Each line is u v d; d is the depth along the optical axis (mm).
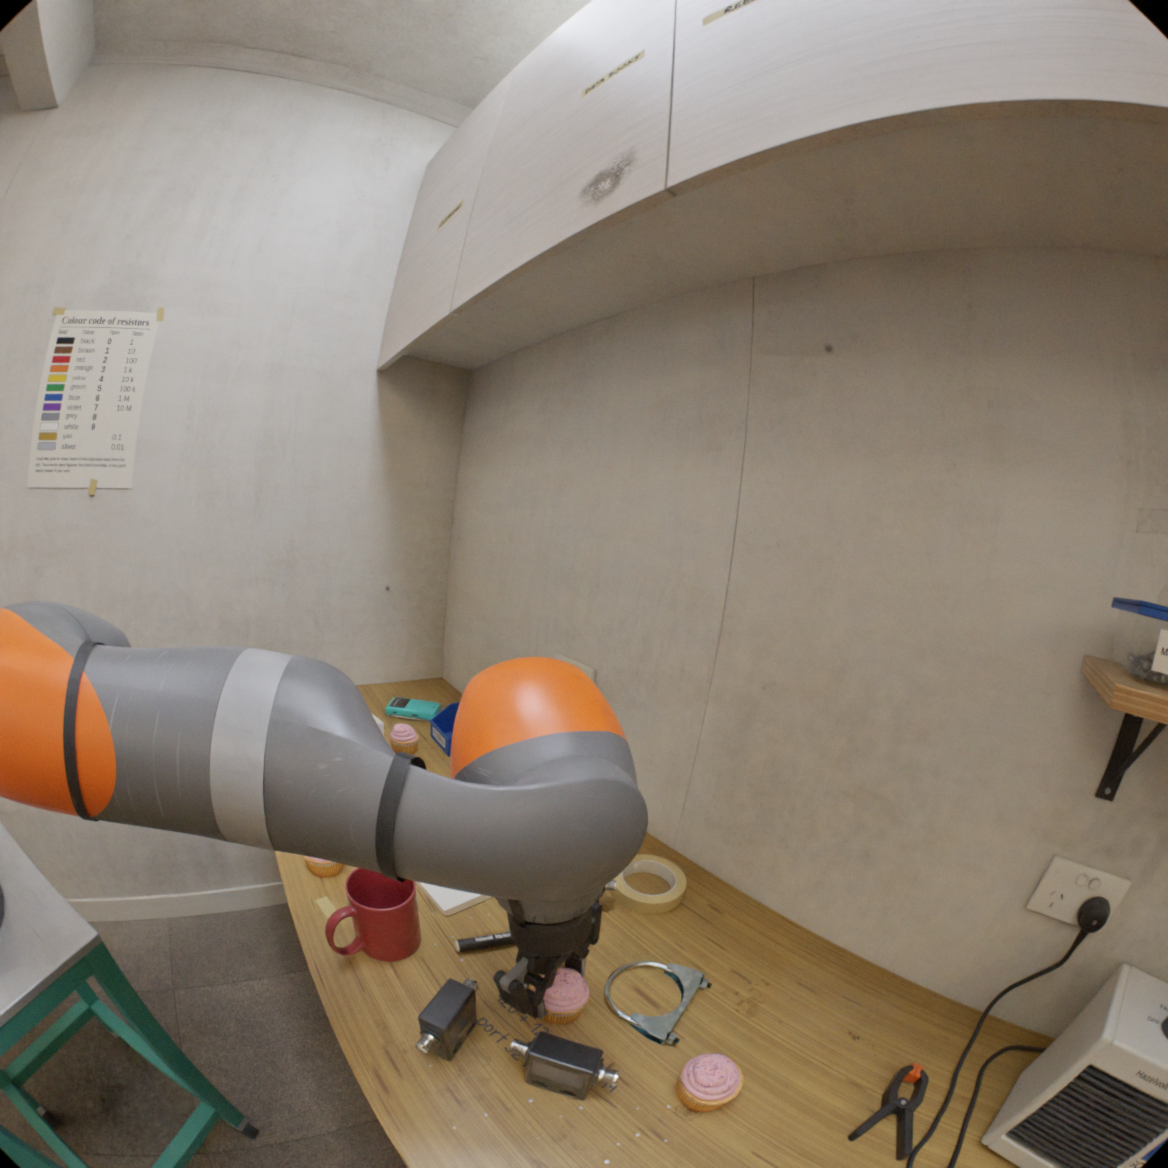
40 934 203
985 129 163
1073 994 195
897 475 452
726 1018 368
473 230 670
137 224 558
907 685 446
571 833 239
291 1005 755
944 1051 248
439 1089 258
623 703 798
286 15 400
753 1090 268
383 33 566
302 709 233
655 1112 253
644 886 607
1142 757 219
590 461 859
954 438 395
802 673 552
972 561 389
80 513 667
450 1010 305
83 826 692
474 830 225
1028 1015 231
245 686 227
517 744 277
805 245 456
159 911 823
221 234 715
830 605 524
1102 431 258
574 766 260
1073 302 251
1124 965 130
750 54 242
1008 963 281
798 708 554
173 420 783
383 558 1203
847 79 186
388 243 996
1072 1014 183
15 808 541
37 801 127
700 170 314
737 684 627
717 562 653
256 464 942
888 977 388
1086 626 287
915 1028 296
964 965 325
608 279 658
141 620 809
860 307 459
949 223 308
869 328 455
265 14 369
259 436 932
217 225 699
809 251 467
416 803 224
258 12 352
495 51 692
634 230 505
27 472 548
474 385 1229
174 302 701
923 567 433
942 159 225
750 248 497
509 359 1087
